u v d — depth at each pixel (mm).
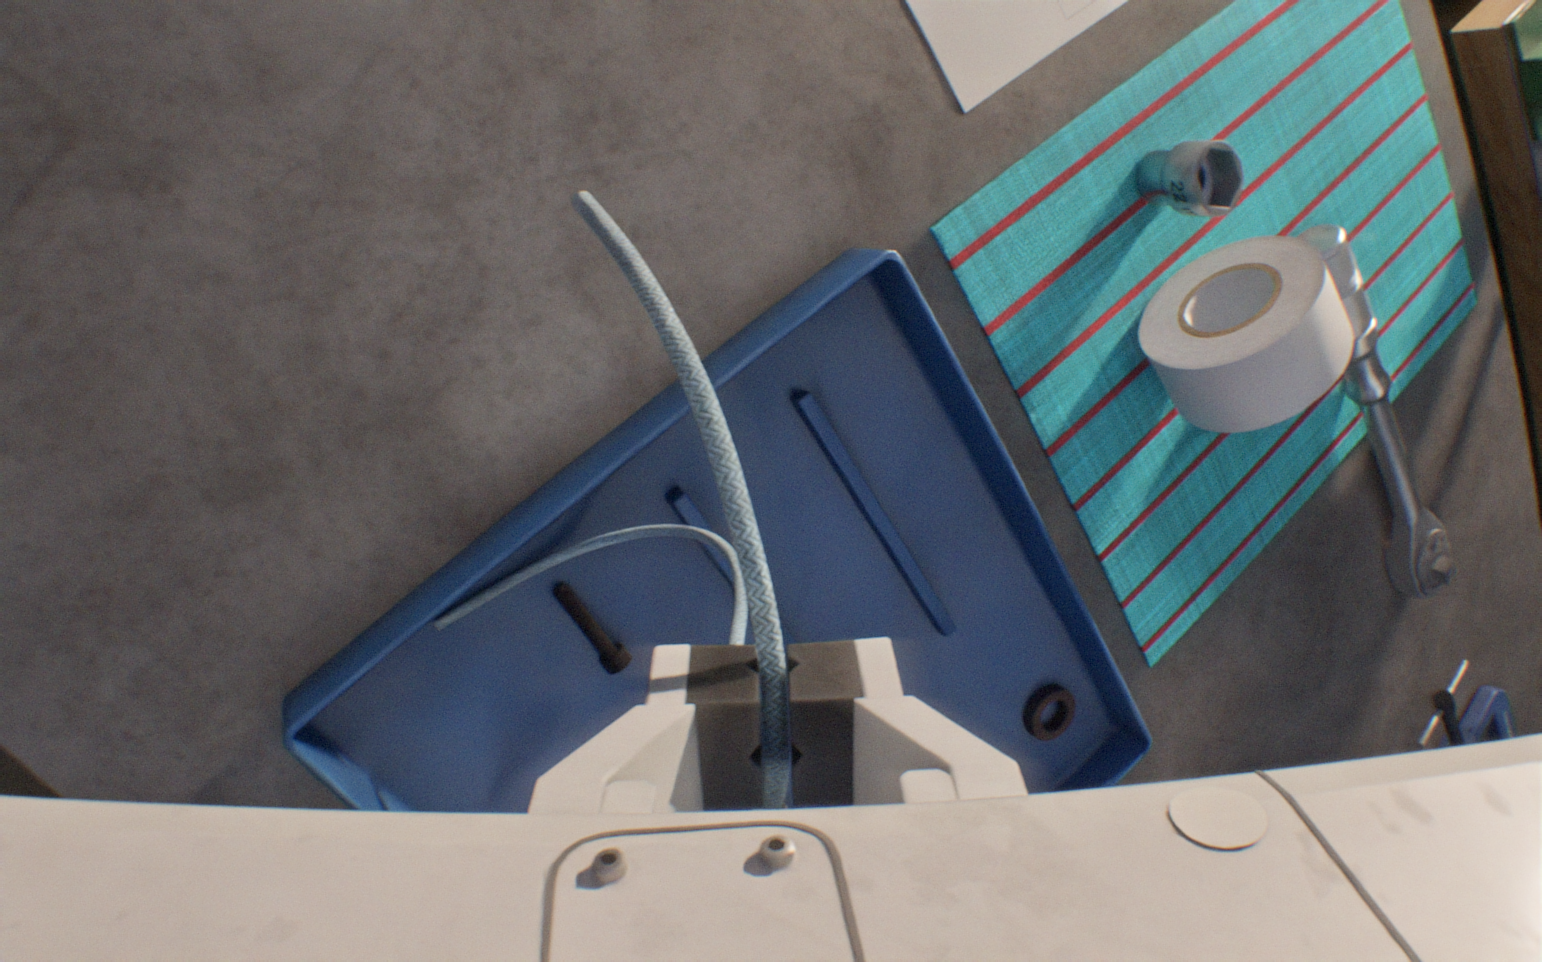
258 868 87
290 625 304
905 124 365
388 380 304
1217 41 421
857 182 361
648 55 318
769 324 340
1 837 88
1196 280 420
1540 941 76
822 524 380
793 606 382
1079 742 469
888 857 91
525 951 80
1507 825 89
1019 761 453
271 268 281
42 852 86
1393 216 502
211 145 266
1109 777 456
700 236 340
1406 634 598
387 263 296
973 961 79
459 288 308
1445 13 766
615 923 83
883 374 378
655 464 346
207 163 266
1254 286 409
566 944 81
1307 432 501
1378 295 508
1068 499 436
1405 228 509
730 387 352
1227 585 496
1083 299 415
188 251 269
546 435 331
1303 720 562
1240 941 79
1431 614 608
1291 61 445
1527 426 756
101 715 282
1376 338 473
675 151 330
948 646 419
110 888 83
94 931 78
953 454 400
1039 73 386
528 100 305
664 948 81
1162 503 461
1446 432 572
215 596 292
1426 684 625
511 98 302
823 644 144
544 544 334
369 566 313
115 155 254
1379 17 469
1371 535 554
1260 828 91
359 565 311
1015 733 448
